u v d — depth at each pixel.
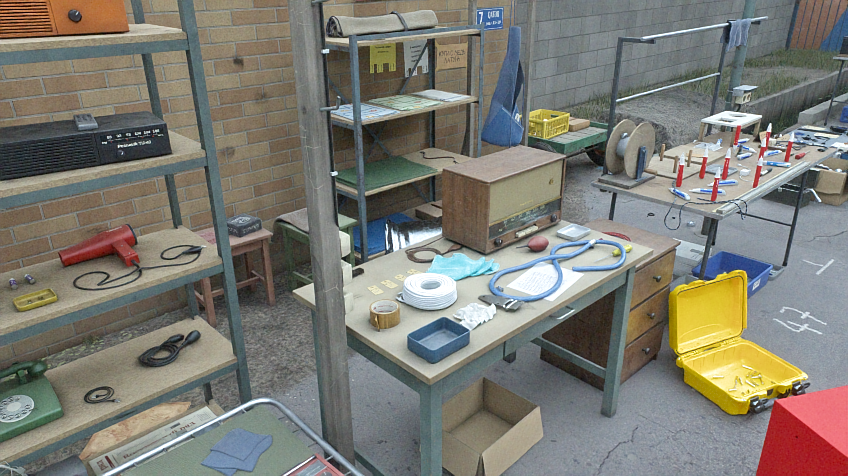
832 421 1.867
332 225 1.642
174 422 2.337
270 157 3.591
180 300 3.463
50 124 1.691
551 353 2.927
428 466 1.806
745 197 2.841
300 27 1.429
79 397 1.878
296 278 3.550
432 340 1.764
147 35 1.591
